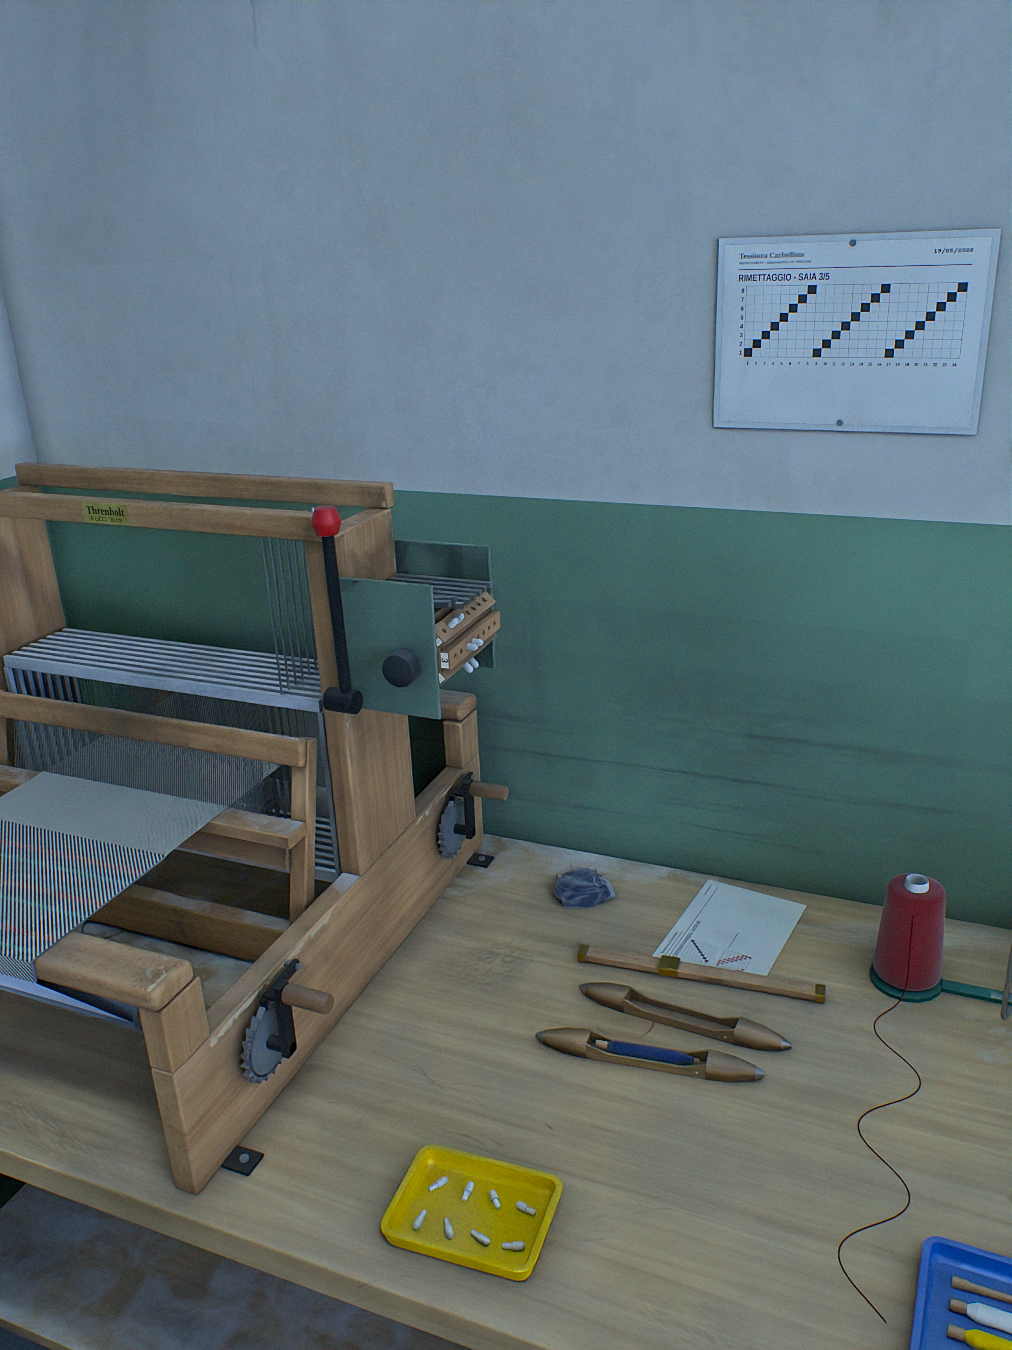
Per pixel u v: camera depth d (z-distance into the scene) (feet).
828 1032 4.352
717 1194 3.655
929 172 4.005
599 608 5.153
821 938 4.914
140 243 5.395
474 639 4.189
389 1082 4.193
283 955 4.094
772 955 4.810
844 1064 4.186
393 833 4.796
